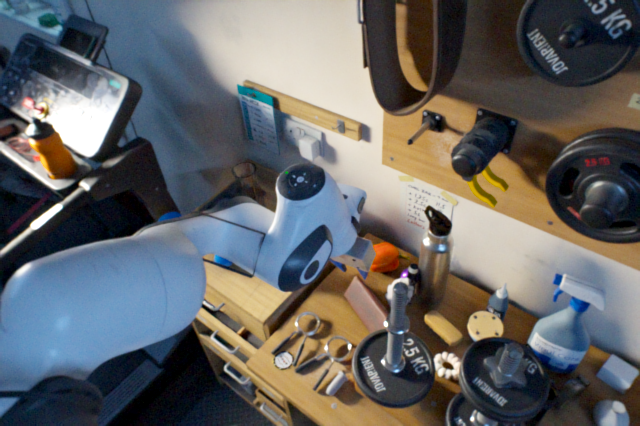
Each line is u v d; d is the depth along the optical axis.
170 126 1.872
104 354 0.413
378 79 0.925
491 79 0.883
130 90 1.282
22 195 2.594
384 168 1.235
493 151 0.874
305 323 1.165
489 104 0.916
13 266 2.165
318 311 1.187
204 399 1.936
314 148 1.320
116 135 1.300
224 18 1.287
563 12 0.669
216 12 1.294
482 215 1.117
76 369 0.392
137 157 1.311
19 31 2.297
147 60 1.683
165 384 1.993
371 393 0.906
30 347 0.374
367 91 1.117
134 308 0.418
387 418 0.989
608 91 0.768
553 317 0.965
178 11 1.399
